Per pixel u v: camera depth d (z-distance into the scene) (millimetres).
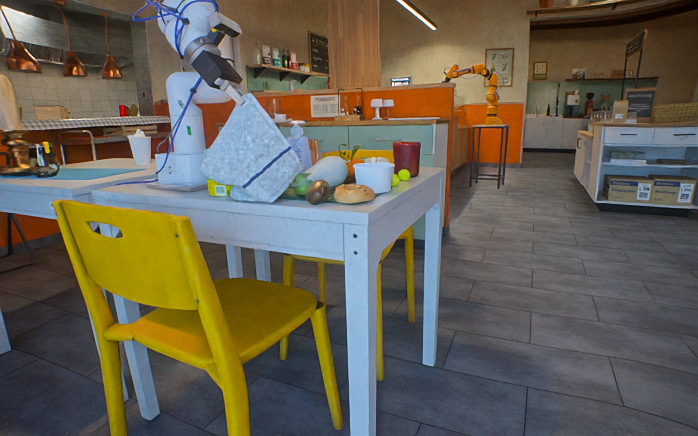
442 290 2131
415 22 7099
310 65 6478
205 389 1379
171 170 1014
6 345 1601
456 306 1949
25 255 2834
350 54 3159
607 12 5862
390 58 7443
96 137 3071
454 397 1315
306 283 2259
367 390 816
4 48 5849
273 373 1466
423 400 1306
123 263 704
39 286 2269
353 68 3183
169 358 1565
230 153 805
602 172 4128
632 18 8259
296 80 6175
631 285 2110
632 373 1383
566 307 1903
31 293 2174
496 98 4932
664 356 1477
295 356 1568
